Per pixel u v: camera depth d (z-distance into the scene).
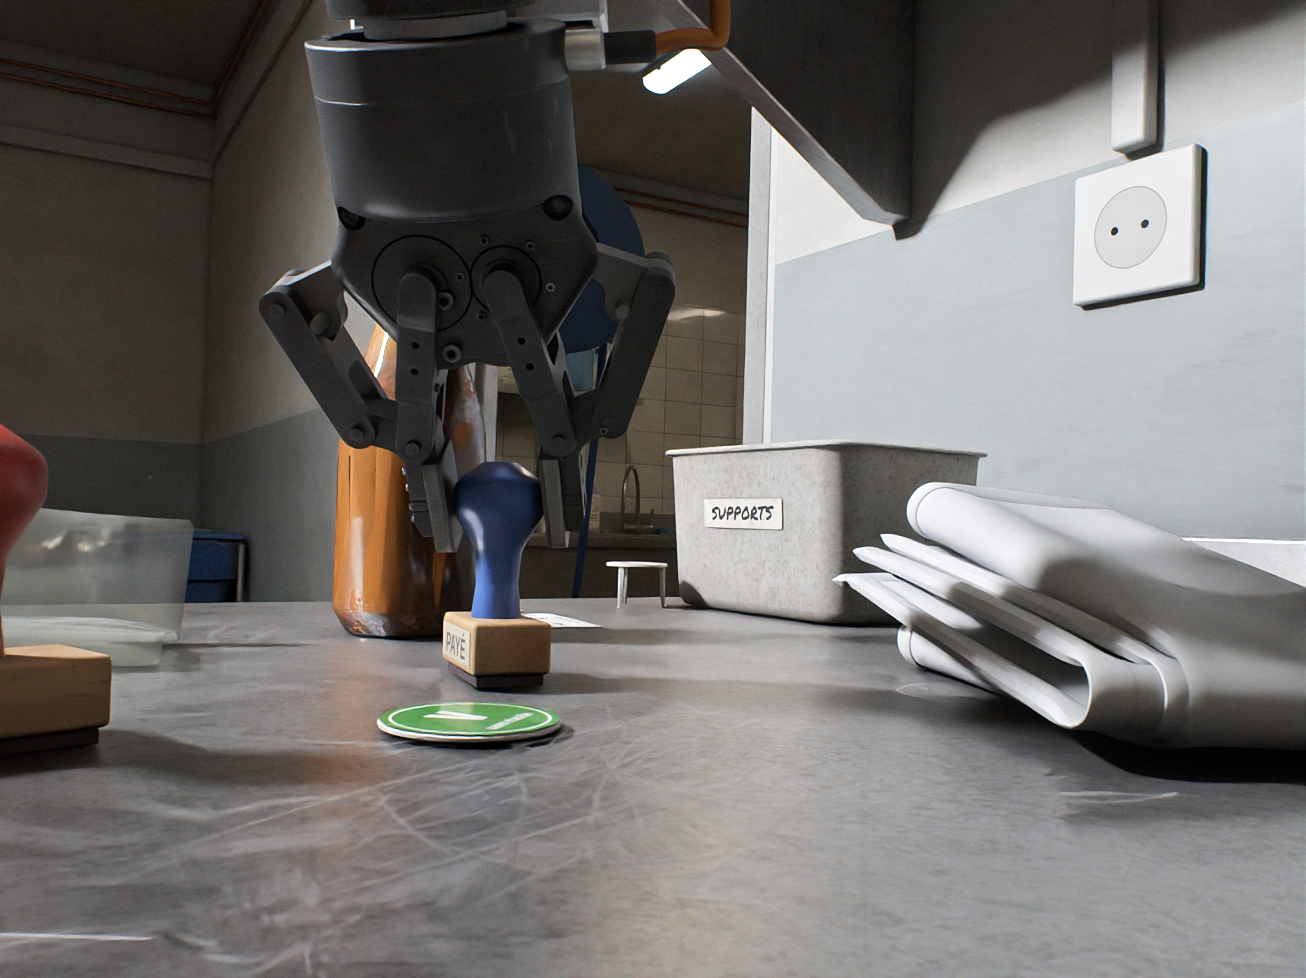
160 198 3.936
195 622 0.555
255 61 3.346
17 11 3.473
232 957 0.141
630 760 0.264
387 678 0.385
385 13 0.283
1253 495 0.603
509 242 0.330
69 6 3.428
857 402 0.890
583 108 4.153
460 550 0.512
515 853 0.188
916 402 0.832
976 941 0.154
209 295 3.998
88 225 3.817
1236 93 0.620
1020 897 0.173
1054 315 0.723
